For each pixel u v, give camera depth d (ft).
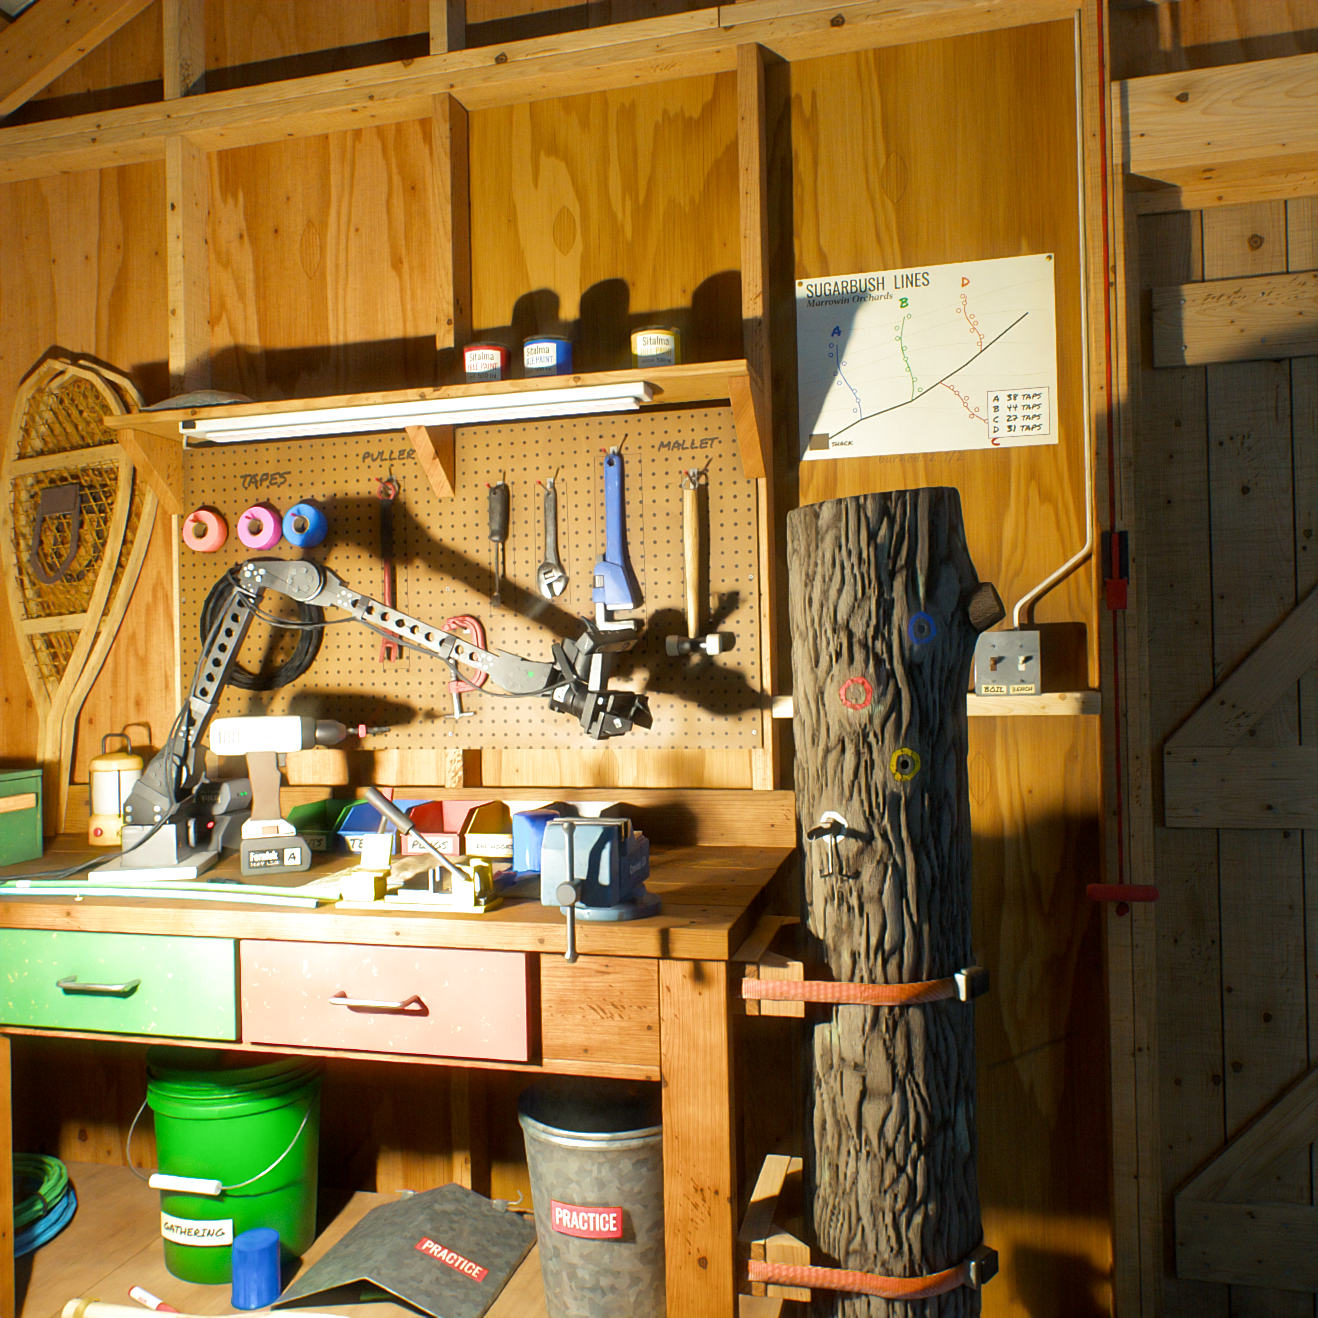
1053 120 6.558
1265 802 6.251
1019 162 6.605
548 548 6.955
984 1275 4.638
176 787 6.081
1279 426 6.293
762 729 6.687
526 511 7.039
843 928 4.673
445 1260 6.115
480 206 7.457
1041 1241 6.564
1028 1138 6.583
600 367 7.247
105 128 7.857
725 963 4.680
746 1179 6.533
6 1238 5.672
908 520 4.655
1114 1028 6.195
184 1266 6.247
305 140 7.785
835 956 4.712
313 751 7.762
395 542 7.264
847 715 4.634
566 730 6.970
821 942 4.759
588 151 7.270
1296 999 6.267
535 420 7.358
